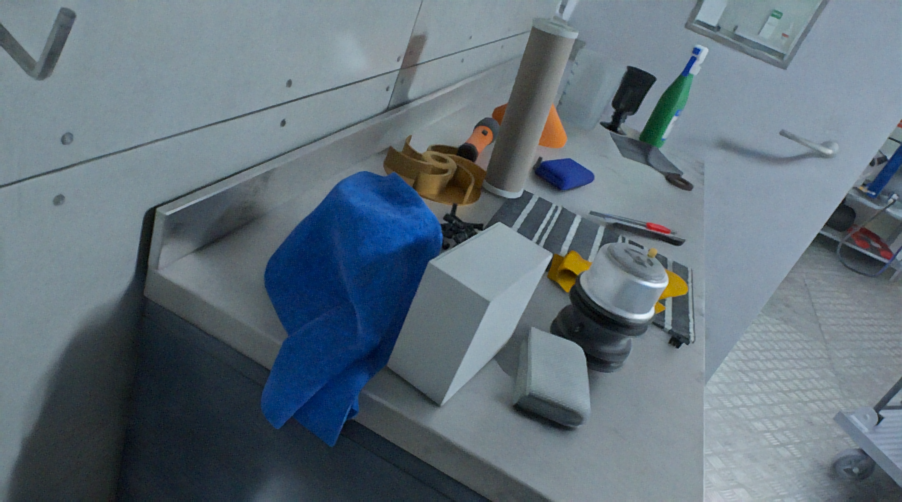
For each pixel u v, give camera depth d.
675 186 1.362
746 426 2.381
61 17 0.316
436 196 0.908
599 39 1.804
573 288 0.706
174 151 0.552
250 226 0.692
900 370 3.283
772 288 1.847
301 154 0.739
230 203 0.642
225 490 0.657
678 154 1.606
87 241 0.506
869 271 4.543
